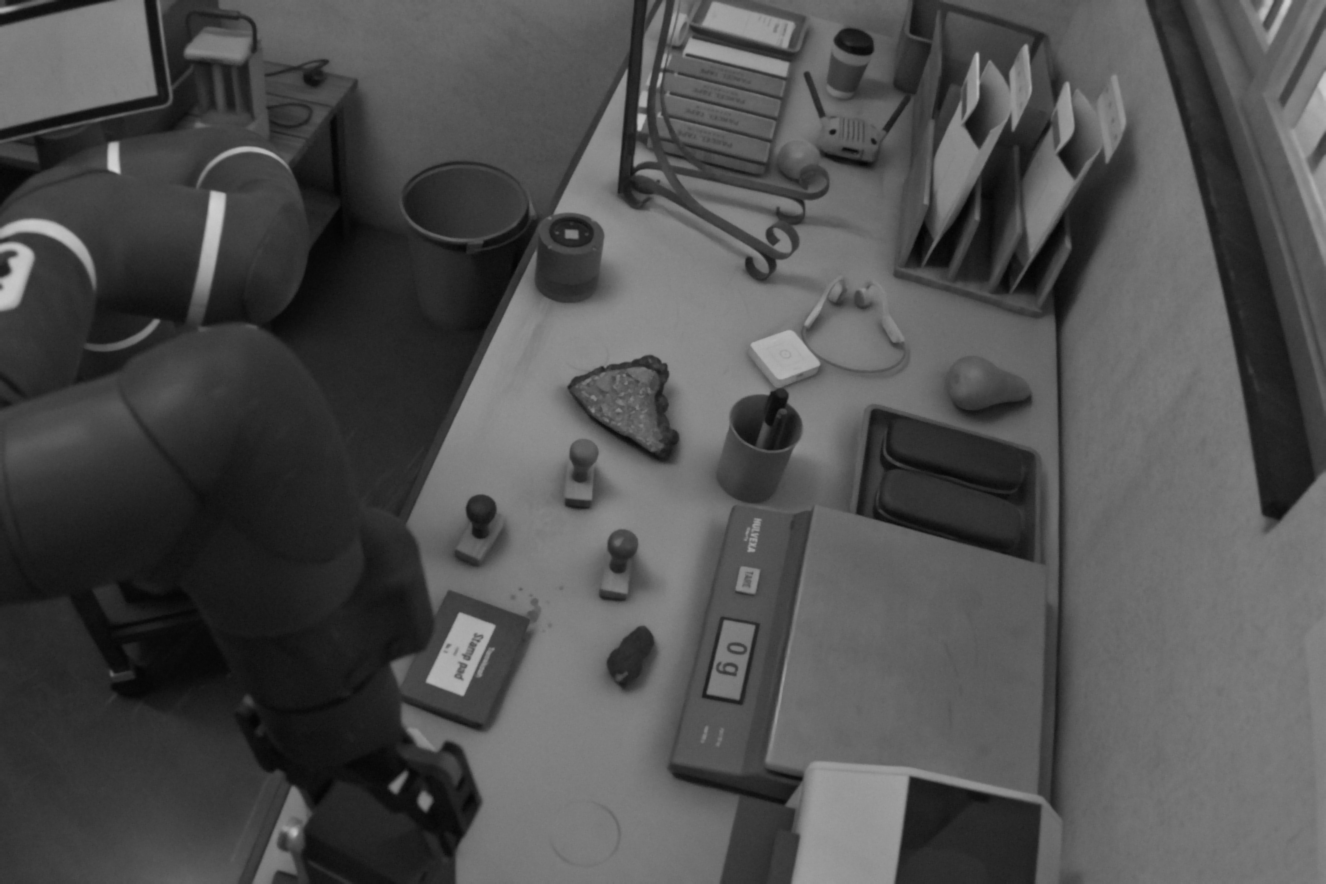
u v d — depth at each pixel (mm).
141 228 721
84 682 1747
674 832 938
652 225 1443
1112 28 1520
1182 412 996
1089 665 1060
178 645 1828
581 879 898
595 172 1498
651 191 1479
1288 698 670
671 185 1393
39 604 1822
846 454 1241
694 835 938
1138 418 1110
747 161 1522
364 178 2458
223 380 407
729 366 1301
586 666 1030
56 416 401
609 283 1361
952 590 1058
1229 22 1217
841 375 1319
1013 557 1094
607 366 1234
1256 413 804
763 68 1691
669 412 1243
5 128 1014
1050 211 1344
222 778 1691
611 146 1541
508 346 1271
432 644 1003
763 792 955
